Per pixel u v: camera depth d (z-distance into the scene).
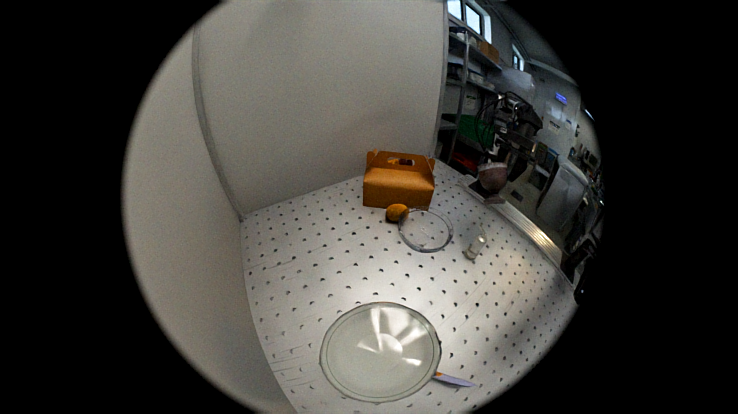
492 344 0.227
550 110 2.359
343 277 0.425
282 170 0.586
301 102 0.484
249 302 0.335
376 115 0.656
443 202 0.659
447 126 1.182
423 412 0.119
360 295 0.386
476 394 0.118
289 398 0.147
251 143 0.469
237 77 0.322
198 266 0.194
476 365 0.194
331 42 0.397
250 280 0.387
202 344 0.089
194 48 0.157
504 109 0.480
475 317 0.305
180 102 0.185
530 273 0.359
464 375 0.182
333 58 0.438
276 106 0.448
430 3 0.374
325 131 0.591
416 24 0.447
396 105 0.671
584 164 2.635
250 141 0.464
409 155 0.560
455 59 1.292
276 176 0.586
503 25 1.080
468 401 0.108
